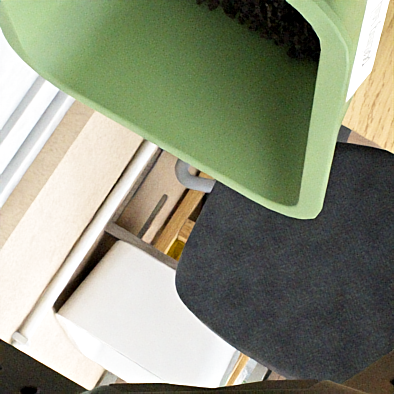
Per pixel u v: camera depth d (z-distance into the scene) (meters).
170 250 3.024
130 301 2.293
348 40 0.407
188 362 2.255
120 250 2.337
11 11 0.591
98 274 2.318
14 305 2.040
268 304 1.509
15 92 1.673
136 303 2.292
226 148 0.629
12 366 0.163
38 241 1.955
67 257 2.215
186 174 2.605
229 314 1.526
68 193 1.966
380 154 1.513
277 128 0.628
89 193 2.101
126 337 2.266
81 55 0.648
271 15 0.606
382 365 0.160
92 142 1.930
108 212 2.221
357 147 1.532
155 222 2.887
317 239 1.508
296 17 0.615
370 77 0.661
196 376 2.246
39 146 1.803
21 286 2.014
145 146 2.257
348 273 1.472
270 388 0.170
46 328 2.386
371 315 1.435
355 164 1.521
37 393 0.155
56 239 2.061
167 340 2.268
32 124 1.774
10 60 1.587
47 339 2.454
